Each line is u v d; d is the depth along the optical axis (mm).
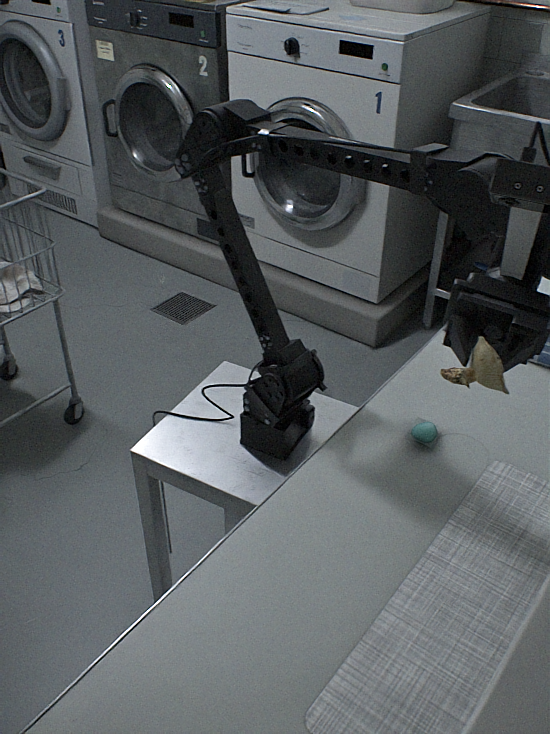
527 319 679
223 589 798
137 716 680
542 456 976
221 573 816
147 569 1907
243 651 737
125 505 2090
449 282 2767
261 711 685
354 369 2639
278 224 2833
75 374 2601
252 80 2572
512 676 188
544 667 190
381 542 854
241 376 1388
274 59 2478
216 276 3108
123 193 3341
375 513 891
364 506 900
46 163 3536
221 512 2072
